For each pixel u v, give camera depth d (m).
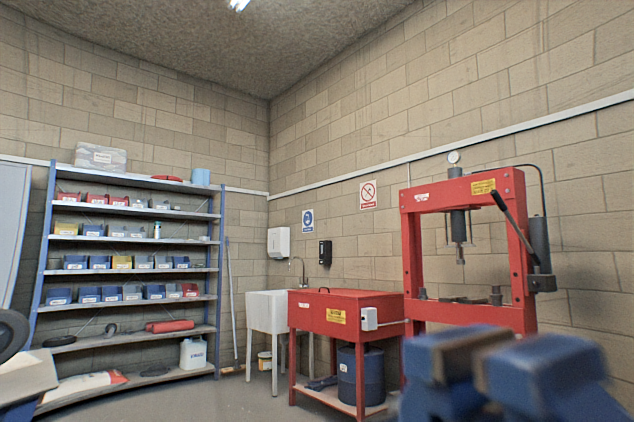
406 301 2.220
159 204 3.414
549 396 0.268
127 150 3.583
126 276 3.451
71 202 2.936
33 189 3.087
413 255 2.346
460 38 2.592
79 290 2.980
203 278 3.922
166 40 3.442
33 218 3.064
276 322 3.164
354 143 3.380
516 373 0.267
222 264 3.695
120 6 3.012
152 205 3.411
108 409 2.858
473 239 2.391
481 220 2.360
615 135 1.865
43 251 2.790
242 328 4.143
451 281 2.490
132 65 3.703
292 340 2.939
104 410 2.846
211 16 3.113
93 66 3.478
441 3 2.747
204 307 3.878
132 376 3.264
